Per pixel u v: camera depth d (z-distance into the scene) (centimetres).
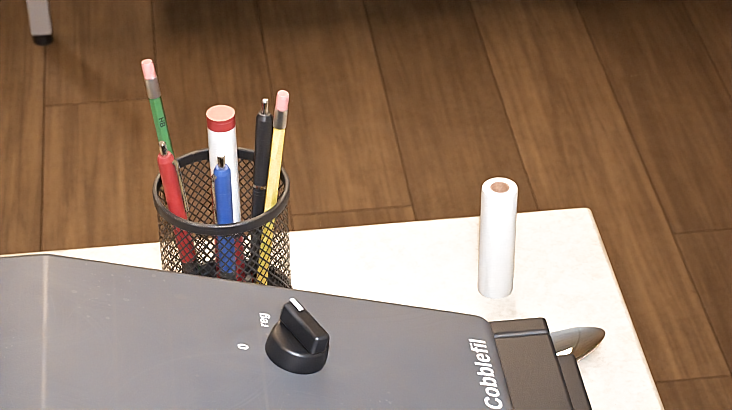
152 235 271.3
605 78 303.7
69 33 316.0
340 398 87.8
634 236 270.3
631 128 292.3
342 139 290.4
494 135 291.0
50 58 309.7
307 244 123.3
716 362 248.5
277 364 88.2
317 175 282.8
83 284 89.3
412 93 300.6
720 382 245.3
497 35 314.5
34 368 83.8
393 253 122.4
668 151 287.2
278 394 86.8
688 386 244.8
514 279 120.2
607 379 112.5
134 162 285.9
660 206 276.1
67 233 271.8
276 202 111.0
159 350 87.0
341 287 119.7
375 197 278.3
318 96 300.1
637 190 279.2
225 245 109.8
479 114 295.7
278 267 121.4
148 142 290.1
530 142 289.4
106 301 88.7
